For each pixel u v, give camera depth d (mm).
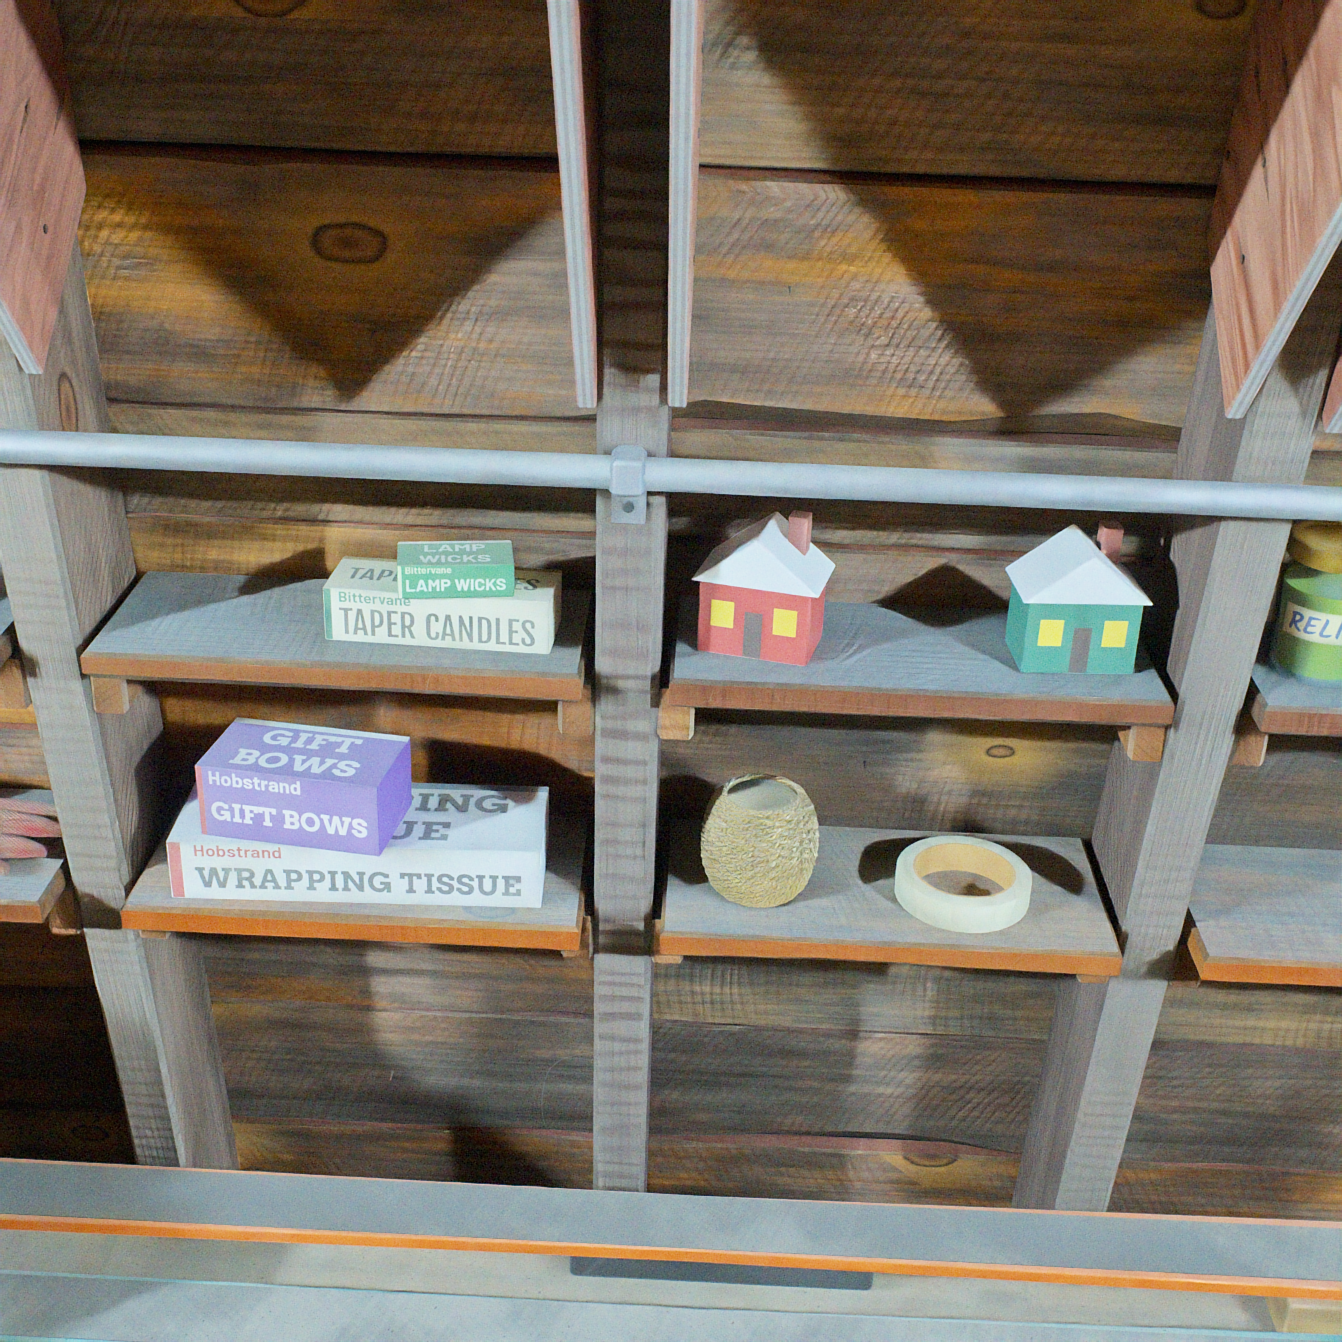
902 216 1177
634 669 1237
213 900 1348
